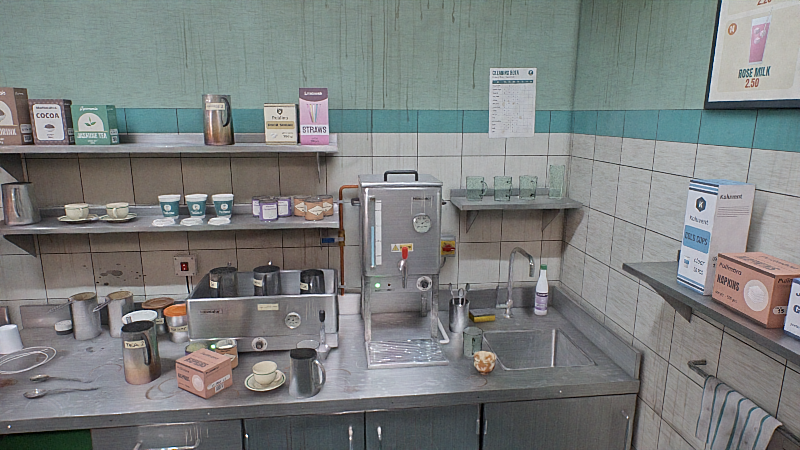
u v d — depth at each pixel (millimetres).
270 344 1926
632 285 1828
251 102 2093
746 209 1236
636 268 1491
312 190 2202
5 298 2145
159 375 1761
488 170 2278
